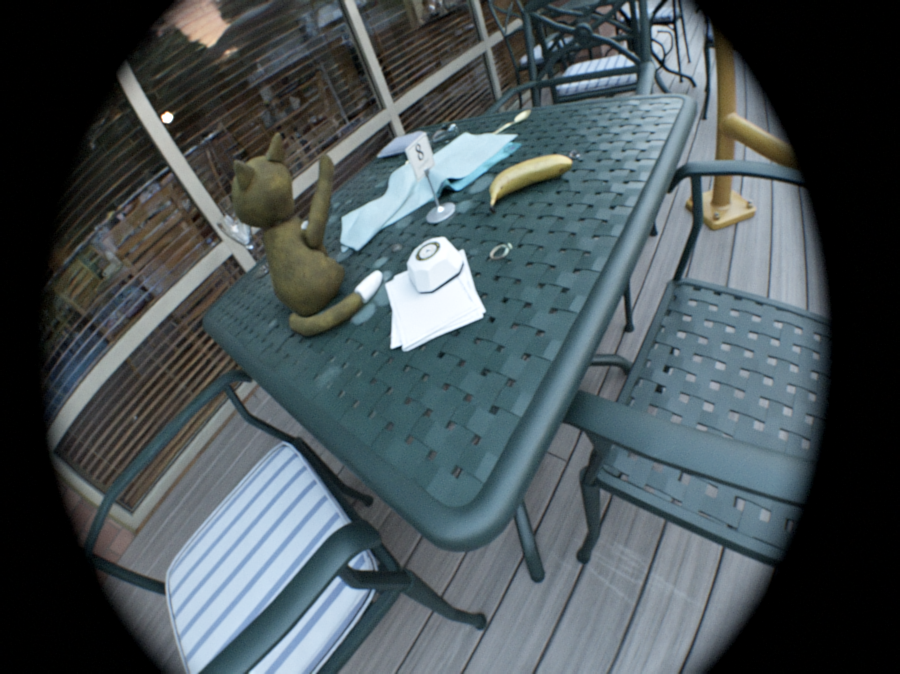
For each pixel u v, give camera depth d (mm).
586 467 595
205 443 1766
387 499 339
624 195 498
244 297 810
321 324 541
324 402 460
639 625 709
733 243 1305
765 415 502
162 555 1386
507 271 488
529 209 568
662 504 493
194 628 587
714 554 728
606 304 384
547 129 759
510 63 3485
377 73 2065
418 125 4180
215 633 567
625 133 619
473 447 337
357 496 1114
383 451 373
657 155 533
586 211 508
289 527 664
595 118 708
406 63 4677
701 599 685
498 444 328
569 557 862
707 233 1356
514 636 796
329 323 543
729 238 1292
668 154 521
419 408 393
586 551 792
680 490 497
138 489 1684
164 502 1596
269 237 554
